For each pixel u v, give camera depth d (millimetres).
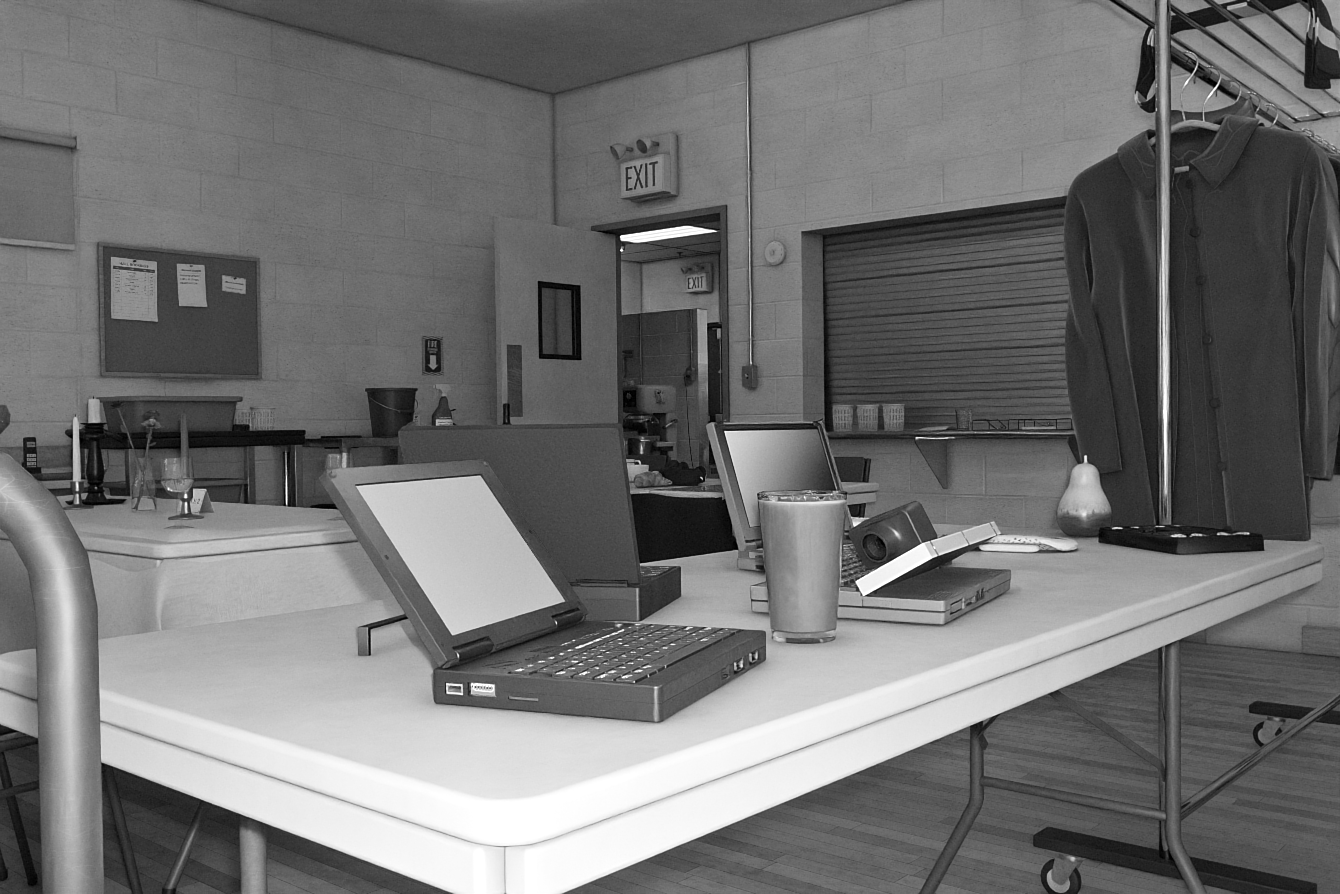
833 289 6632
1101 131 5443
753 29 6458
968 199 5868
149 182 5741
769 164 6621
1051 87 5588
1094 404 2471
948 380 6223
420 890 2550
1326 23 2464
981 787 2312
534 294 7017
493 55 6853
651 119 7162
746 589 1588
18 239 5280
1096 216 2475
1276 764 3385
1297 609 4969
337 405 6516
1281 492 2245
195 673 1089
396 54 6793
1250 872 2239
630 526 1313
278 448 6254
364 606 1482
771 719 894
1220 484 2365
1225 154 2299
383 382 6736
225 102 6028
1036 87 5634
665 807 801
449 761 793
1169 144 2283
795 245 6524
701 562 1900
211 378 5954
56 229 5407
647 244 14180
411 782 754
